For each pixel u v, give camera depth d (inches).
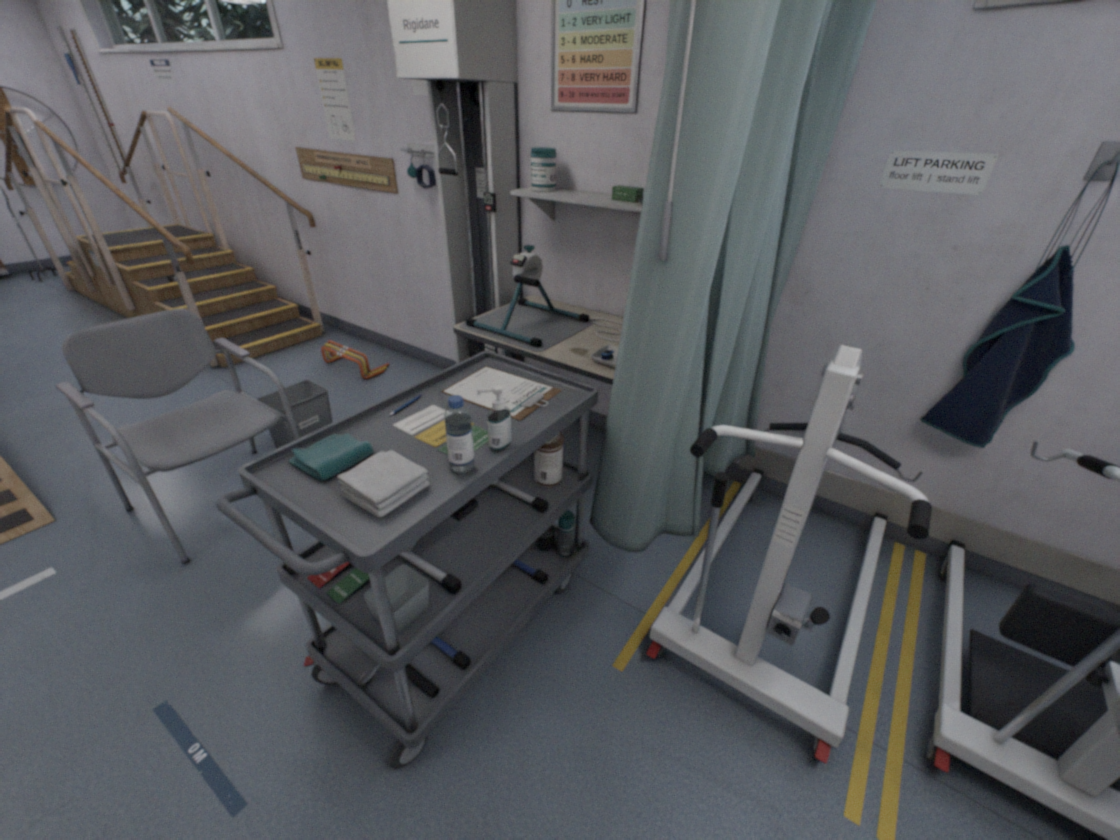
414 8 86.06
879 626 77.10
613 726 63.81
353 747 61.28
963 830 55.97
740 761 60.84
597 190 97.57
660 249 47.36
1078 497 74.98
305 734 62.46
